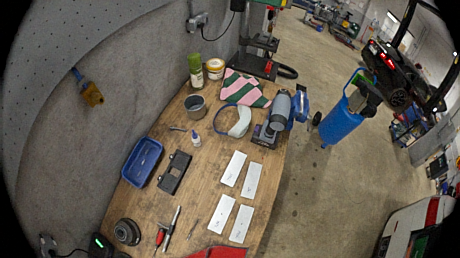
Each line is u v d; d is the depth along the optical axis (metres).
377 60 2.195
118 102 0.396
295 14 5.156
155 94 0.585
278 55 2.653
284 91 0.450
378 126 1.909
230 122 0.662
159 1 0.324
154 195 0.467
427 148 0.973
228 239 0.408
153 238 0.376
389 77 1.988
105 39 0.252
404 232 0.350
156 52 0.486
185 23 0.563
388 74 1.969
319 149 1.607
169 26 0.480
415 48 2.572
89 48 0.194
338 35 4.167
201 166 0.548
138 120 0.529
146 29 0.381
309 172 1.449
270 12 0.781
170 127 0.605
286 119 0.394
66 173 0.213
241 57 1.176
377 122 1.962
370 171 1.437
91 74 0.256
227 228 0.431
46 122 0.138
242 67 1.182
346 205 1.217
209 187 0.507
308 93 2.119
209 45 0.890
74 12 0.100
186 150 0.578
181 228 0.415
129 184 0.473
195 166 0.546
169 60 0.586
